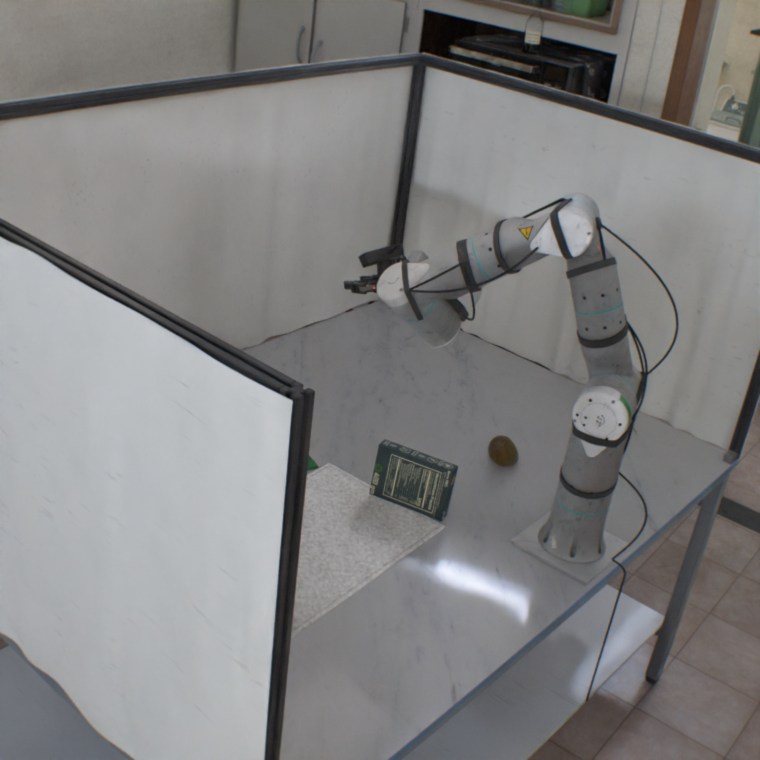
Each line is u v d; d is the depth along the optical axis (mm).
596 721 3031
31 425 1605
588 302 2155
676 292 2826
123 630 1585
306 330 3250
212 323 2942
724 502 4187
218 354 1241
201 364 1248
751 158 2541
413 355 3176
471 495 2530
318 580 2175
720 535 3971
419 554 2299
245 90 2694
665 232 2808
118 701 1668
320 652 1988
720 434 2866
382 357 3141
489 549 2342
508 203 3117
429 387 3003
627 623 3092
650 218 2823
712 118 6983
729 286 2724
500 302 3247
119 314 1341
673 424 2949
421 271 2194
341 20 4512
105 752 2449
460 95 3131
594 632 3042
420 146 3290
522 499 2537
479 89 3070
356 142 3119
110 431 1435
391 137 3244
